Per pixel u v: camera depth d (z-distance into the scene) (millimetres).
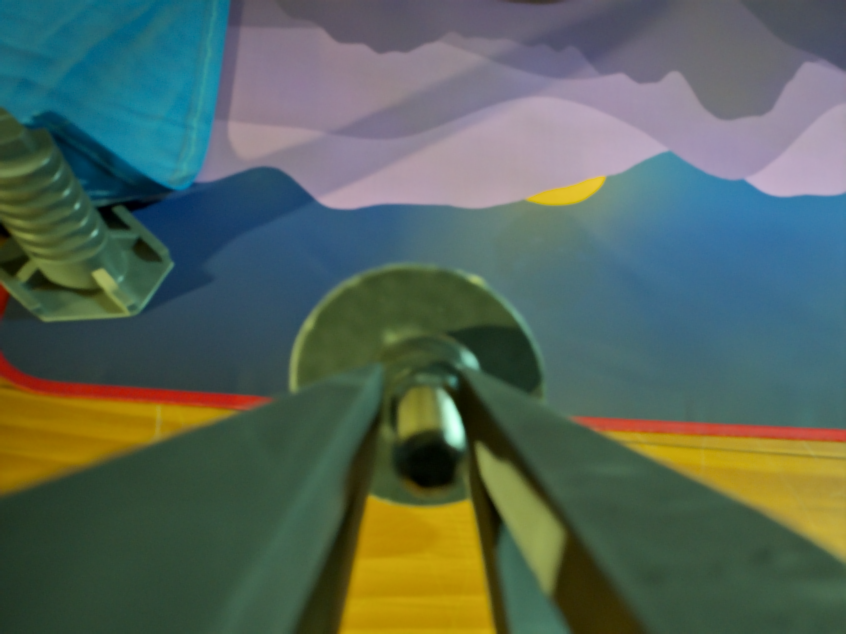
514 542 89
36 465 225
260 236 272
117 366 241
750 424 268
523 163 309
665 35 356
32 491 53
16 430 229
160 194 273
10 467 224
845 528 256
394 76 318
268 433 70
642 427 260
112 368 241
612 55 345
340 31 324
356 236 279
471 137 310
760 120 341
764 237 310
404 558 228
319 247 274
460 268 280
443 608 223
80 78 288
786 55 362
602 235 298
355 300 110
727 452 263
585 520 59
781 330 289
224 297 258
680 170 320
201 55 303
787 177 328
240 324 255
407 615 220
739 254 304
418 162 300
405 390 101
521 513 74
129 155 276
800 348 287
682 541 57
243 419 72
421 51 327
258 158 287
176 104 290
